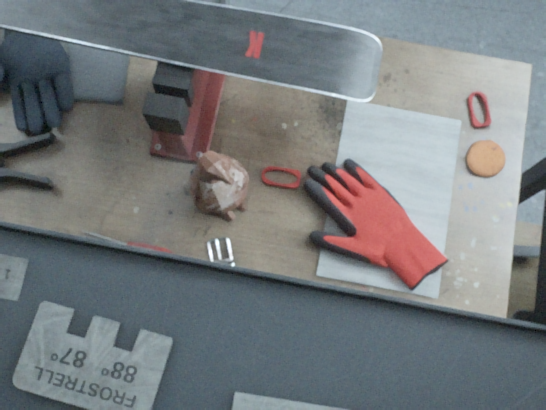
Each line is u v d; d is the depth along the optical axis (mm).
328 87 816
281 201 952
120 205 944
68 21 829
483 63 1015
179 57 819
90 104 981
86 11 833
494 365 355
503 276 933
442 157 972
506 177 970
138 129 974
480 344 357
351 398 348
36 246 364
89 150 964
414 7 2046
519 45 2022
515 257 1616
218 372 350
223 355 352
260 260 930
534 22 2043
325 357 353
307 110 988
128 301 358
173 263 364
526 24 2041
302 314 359
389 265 914
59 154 960
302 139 976
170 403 346
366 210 918
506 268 936
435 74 1008
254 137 975
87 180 952
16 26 826
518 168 974
